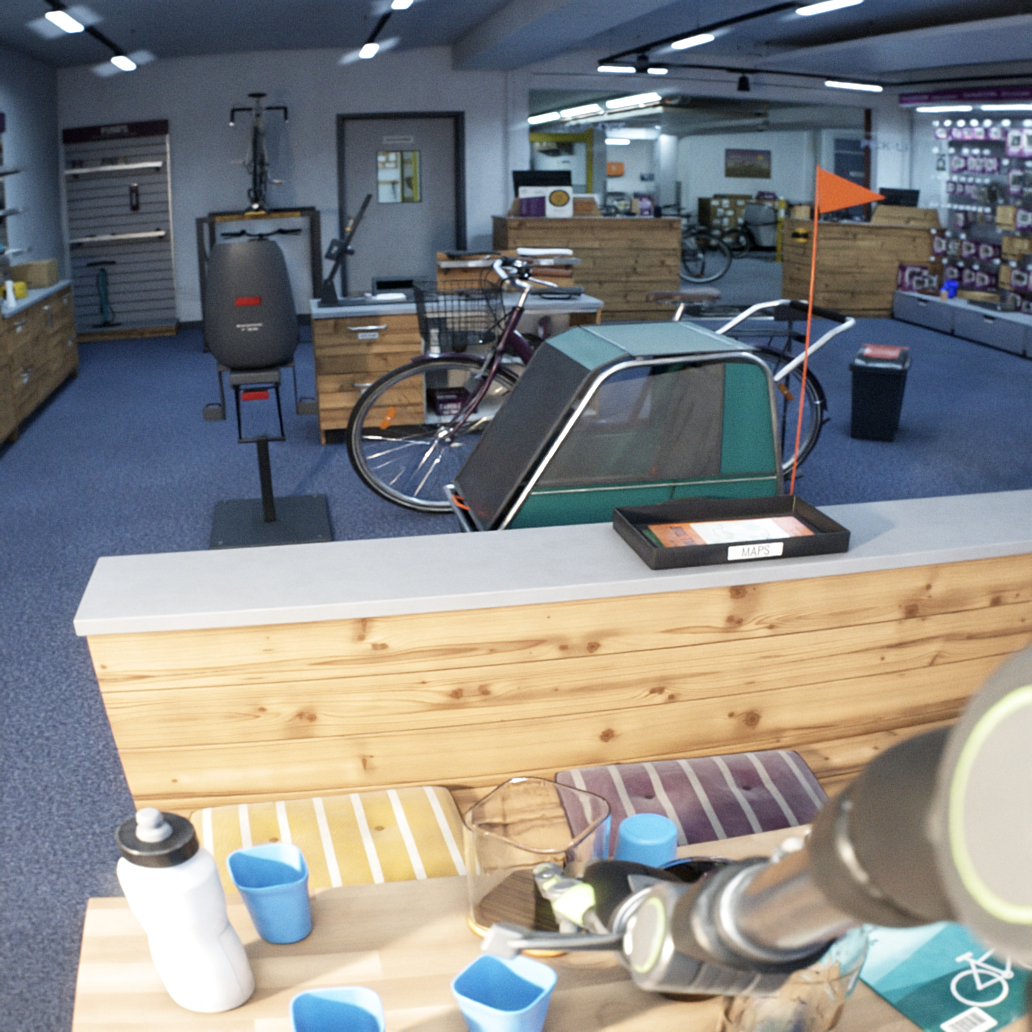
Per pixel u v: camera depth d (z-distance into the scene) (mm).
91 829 1996
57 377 6111
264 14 6052
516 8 5865
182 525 3865
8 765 2216
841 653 1576
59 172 8005
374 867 1267
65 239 8257
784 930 356
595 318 4987
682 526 1598
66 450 4947
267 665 1390
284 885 796
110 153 8008
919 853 247
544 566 1484
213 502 4131
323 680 1417
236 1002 744
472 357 3738
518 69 8427
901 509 1708
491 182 8811
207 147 8198
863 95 9067
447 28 7161
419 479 4408
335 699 1432
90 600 1361
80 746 2323
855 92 9053
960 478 4381
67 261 8339
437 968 811
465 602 1395
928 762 261
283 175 8435
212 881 702
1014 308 7913
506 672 1467
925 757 266
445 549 1551
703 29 5571
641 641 1490
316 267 7552
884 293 9115
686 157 15416
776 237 14969
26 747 2301
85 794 2125
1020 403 5866
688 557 1466
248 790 1468
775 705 1592
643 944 440
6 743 2312
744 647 1532
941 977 756
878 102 9121
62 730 2391
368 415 4920
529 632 1447
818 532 1595
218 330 3422
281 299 3403
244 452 4851
